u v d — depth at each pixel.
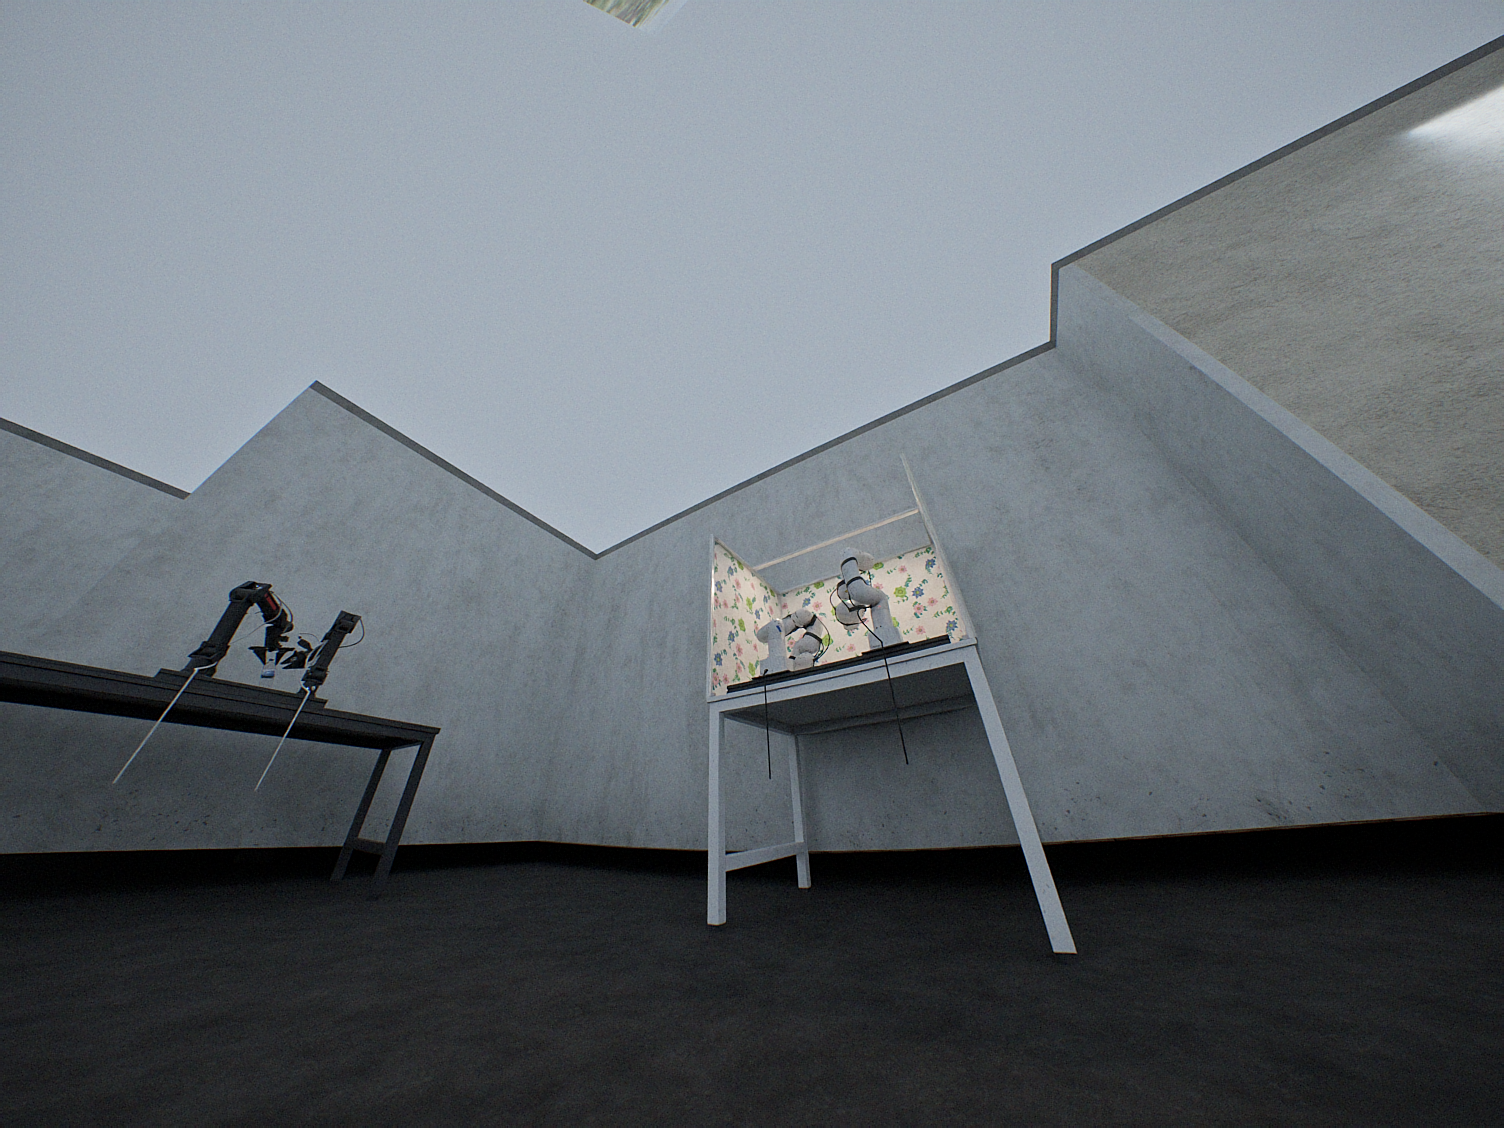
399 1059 0.541
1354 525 1.092
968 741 1.819
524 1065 0.542
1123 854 1.916
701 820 2.365
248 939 1.007
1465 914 0.735
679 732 2.785
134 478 3.173
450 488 3.326
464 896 1.701
